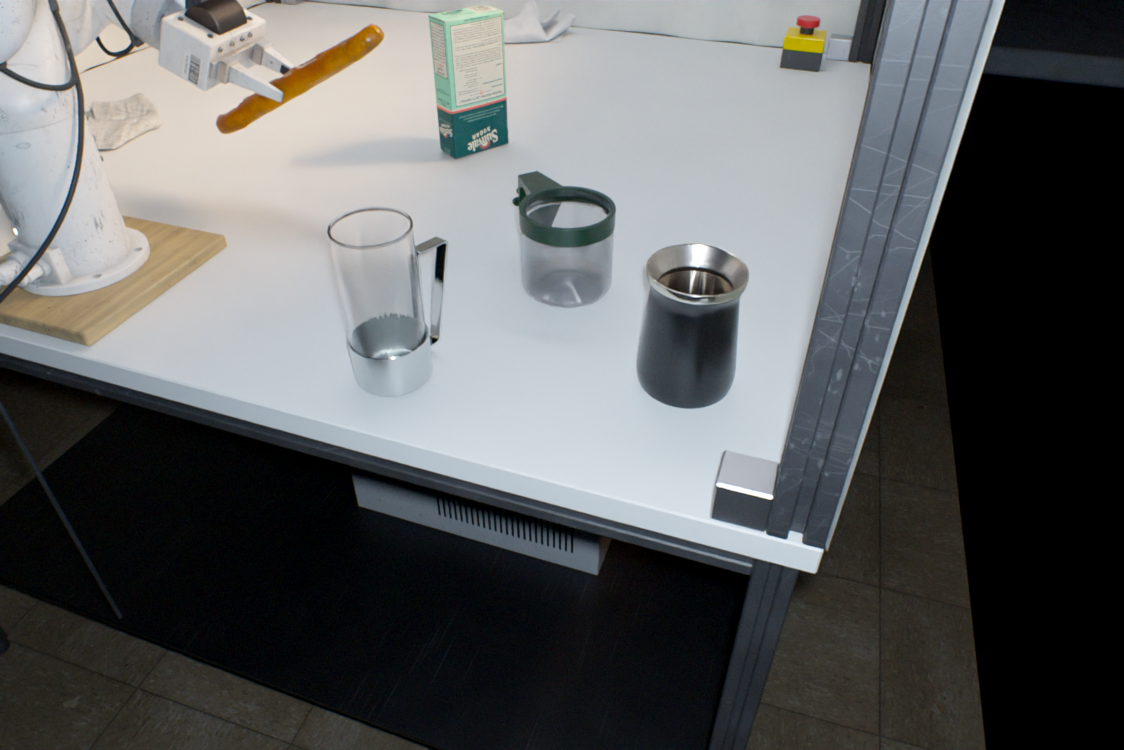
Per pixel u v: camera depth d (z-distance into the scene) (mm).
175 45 805
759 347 712
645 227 892
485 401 649
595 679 1093
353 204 933
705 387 627
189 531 1295
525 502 622
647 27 1533
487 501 633
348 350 703
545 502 610
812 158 1053
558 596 1202
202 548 1267
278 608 1179
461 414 636
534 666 1108
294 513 1329
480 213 916
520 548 1259
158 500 1348
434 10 1653
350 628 1153
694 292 658
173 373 675
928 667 1357
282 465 1419
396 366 632
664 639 1144
